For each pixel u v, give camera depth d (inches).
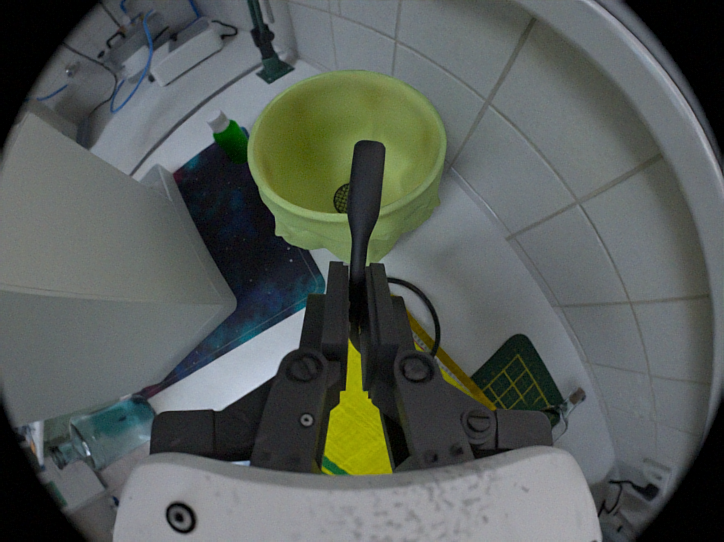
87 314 2.87
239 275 10.24
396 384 2.16
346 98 6.93
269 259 10.30
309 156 9.21
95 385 4.38
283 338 9.94
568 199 5.72
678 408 2.71
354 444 8.63
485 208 10.11
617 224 4.36
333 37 8.18
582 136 3.87
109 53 7.10
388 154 9.59
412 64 6.79
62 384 2.75
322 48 9.46
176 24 12.92
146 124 11.81
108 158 11.67
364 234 3.18
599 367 8.06
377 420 8.75
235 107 11.48
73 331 2.64
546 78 3.54
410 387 2.10
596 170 4.12
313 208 10.01
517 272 10.10
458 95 6.53
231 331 9.96
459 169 9.72
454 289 10.07
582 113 3.40
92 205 3.65
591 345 8.12
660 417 3.85
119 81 13.48
